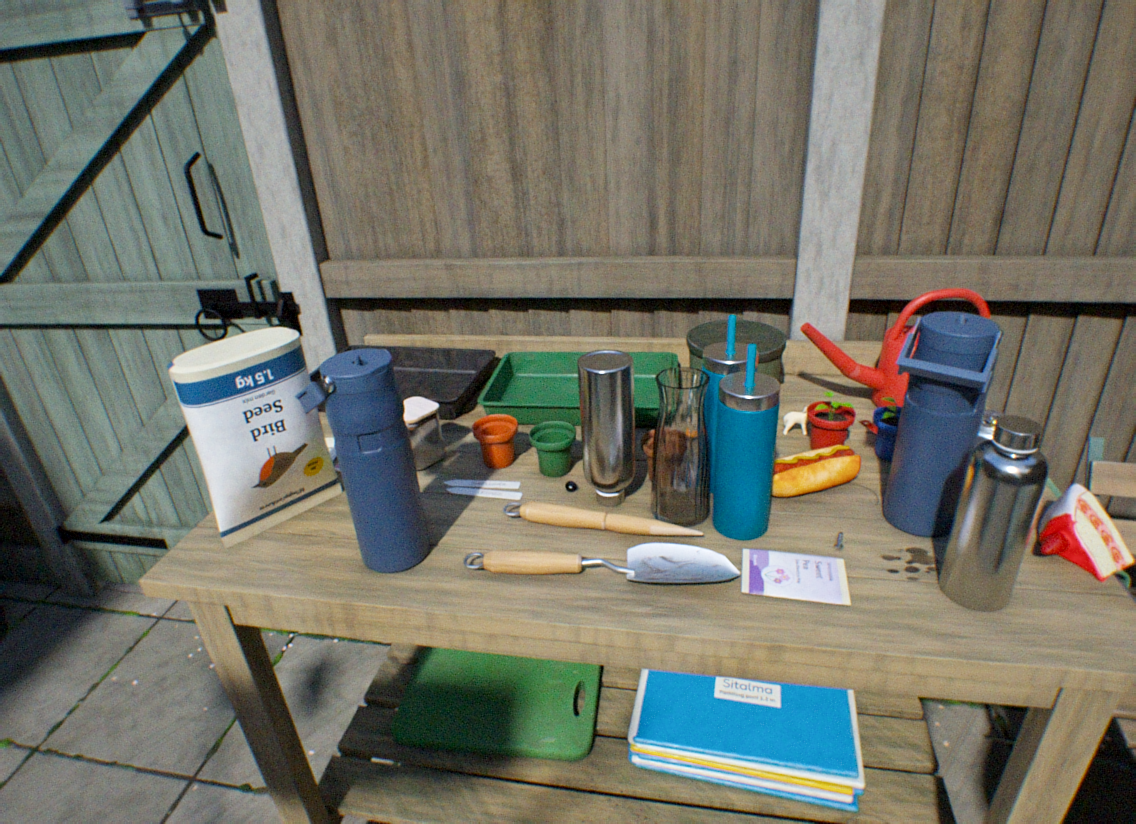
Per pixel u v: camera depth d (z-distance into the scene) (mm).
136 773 1557
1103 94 1072
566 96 1227
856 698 1353
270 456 892
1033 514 686
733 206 1267
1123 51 1042
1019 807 811
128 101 1341
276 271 1484
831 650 713
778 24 1116
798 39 1124
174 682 1796
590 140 1259
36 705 1746
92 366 1708
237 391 834
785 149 1206
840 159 1145
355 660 1835
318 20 1249
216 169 1398
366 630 886
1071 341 1257
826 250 1218
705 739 1199
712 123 1203
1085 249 1187
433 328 1500
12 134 1446
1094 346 1258
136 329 1628
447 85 1260
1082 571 789
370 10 1218
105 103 1351
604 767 1254
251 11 1207
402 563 855
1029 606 746
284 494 952
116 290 1557
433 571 860
